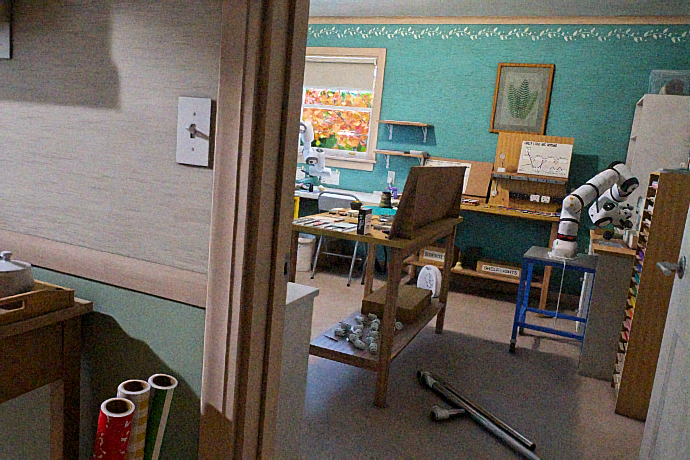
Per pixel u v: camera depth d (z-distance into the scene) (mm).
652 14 4131
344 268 5236
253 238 912
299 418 1675
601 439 2416
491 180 4835
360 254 5430
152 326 1027
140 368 1052
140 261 1016
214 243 924
